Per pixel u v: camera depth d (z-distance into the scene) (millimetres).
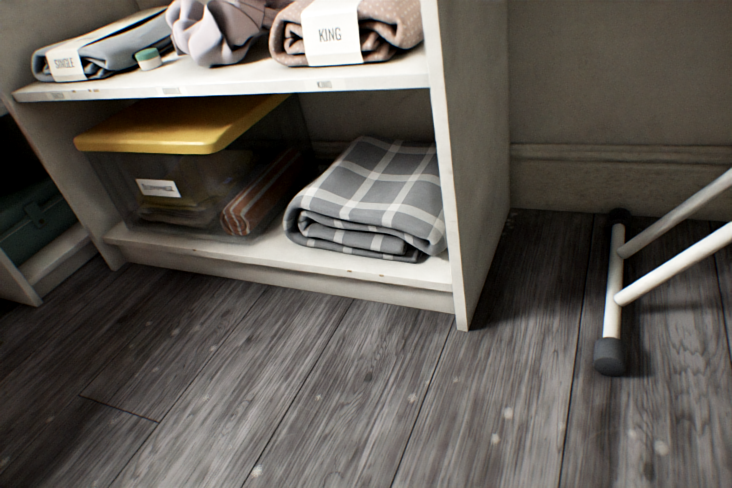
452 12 563
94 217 1086
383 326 851
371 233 852
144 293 1058
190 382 831
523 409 678
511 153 982
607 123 891
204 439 735
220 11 721
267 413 752
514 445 640
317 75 647
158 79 785
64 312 1057
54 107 984
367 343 827
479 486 607
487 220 857
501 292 864
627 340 736
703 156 849
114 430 780
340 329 865
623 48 809
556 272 878
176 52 843
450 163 625
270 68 715
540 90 901
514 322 804
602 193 957
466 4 610
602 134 906
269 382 799
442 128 599
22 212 1122
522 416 670
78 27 1011
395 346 810
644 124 867
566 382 699
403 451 662
